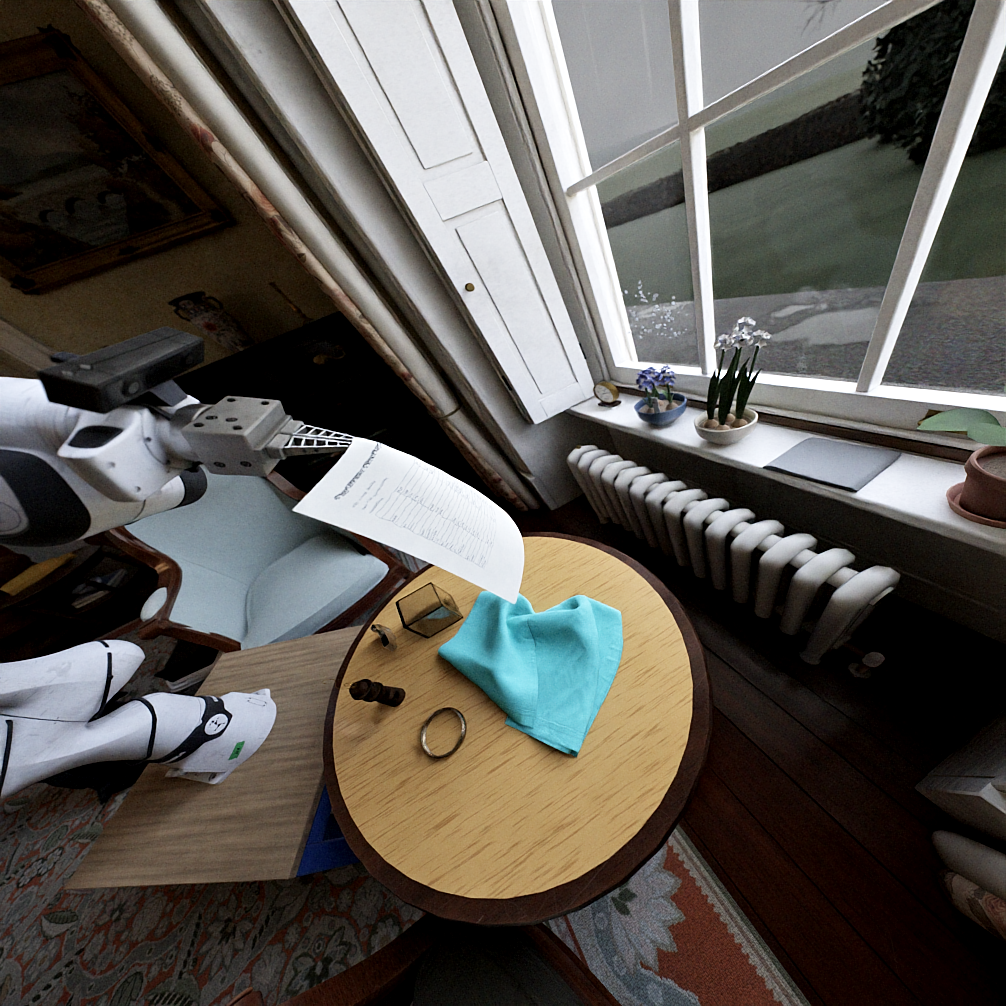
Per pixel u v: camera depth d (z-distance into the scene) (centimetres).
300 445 32.9
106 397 22.0
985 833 55.0
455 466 237.5
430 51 63.7
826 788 68.2
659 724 42.6
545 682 50.2
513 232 85.7
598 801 38.7
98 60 142.6
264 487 130.5
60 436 25.7
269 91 63.7
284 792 58.9
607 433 151.1
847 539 90.3
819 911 57.8
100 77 139.2
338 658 78.6
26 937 93.2
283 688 76.9
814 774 70.2
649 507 90.6
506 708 48.2
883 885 57.8
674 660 47.8
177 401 28.0
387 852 41.0
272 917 79.8
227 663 89.4
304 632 106.4
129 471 25.5
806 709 78.5
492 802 41.6
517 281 92.1
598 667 48.7
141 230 169.9
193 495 39.9
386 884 38.8
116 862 58.8
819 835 64.0
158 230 171.6
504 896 35.2
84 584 224.6
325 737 55.1
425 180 73.4
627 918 63.4
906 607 87.7
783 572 72.1
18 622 212.7
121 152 154.0
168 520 119.4
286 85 64.0
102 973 81.8
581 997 42.5
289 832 53.9
